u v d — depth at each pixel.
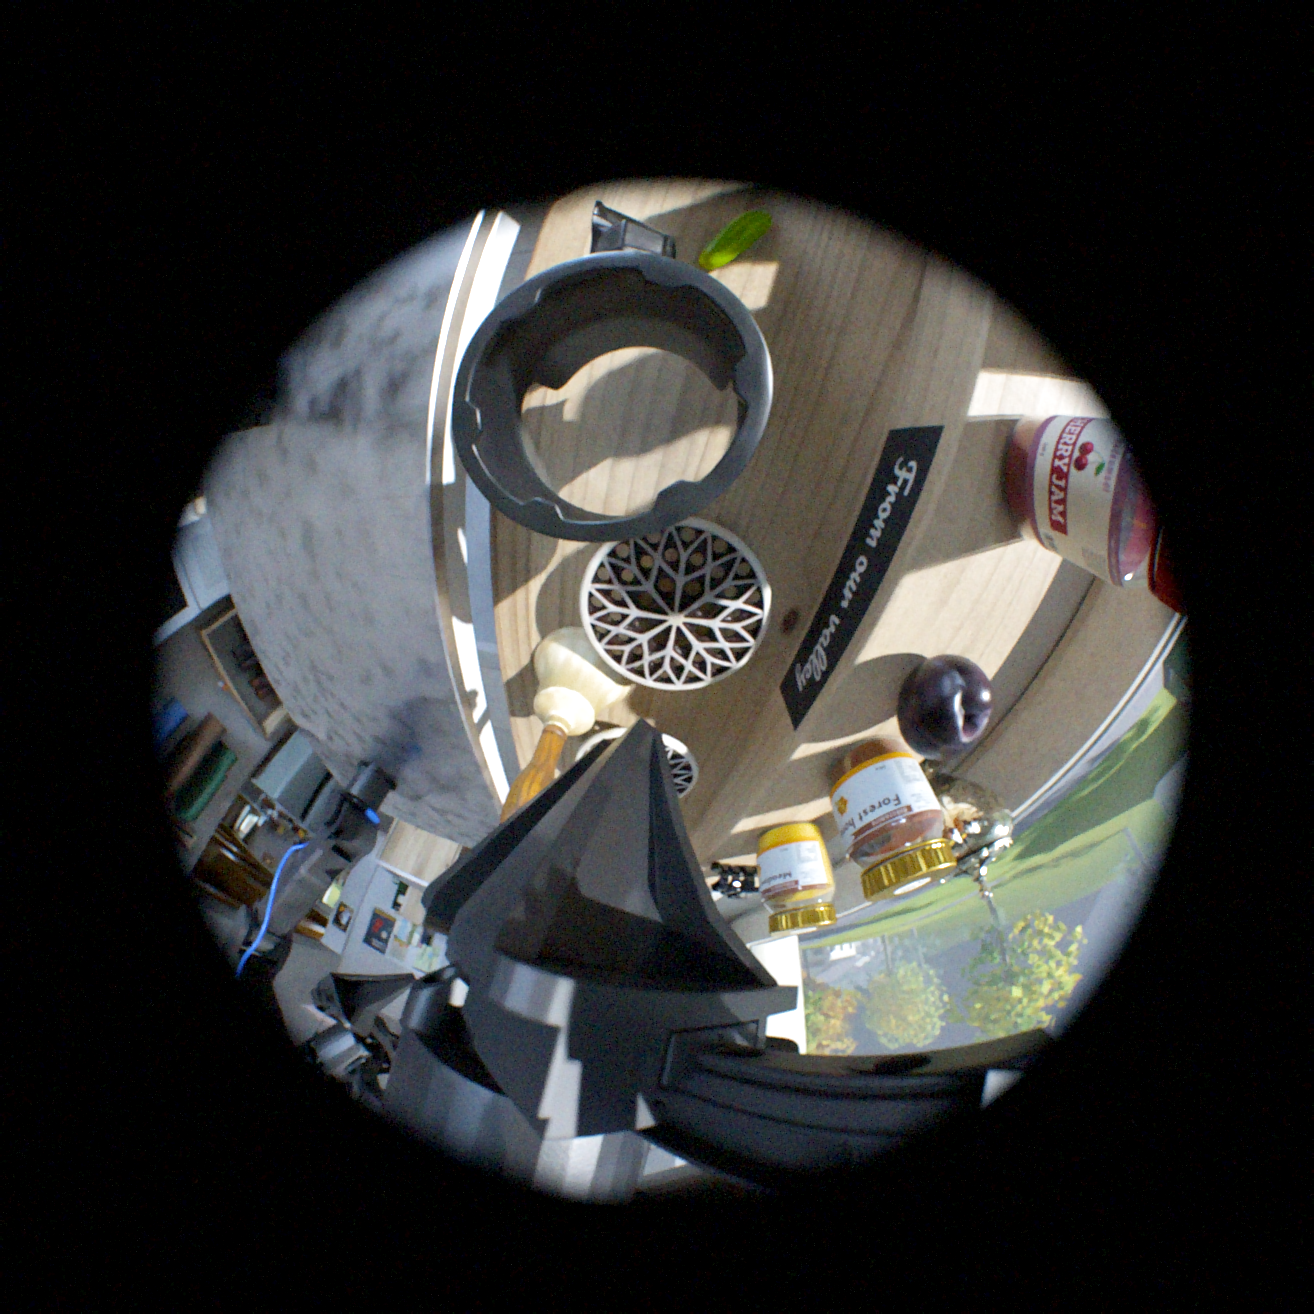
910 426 0.094
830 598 0.177
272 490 0.082
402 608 0.167
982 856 0.152
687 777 0.283
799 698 0.199
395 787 0.345
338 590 0.152
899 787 0.146
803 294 0.068
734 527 0.171
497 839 0.071
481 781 0.301
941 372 0.061
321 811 1.083
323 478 0.095
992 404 0.051
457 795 0.333
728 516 0.167
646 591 0.166
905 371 0.084
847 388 0.105
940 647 0.136
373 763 0.316
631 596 0.168
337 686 0.221
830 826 0.268
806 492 0.152
